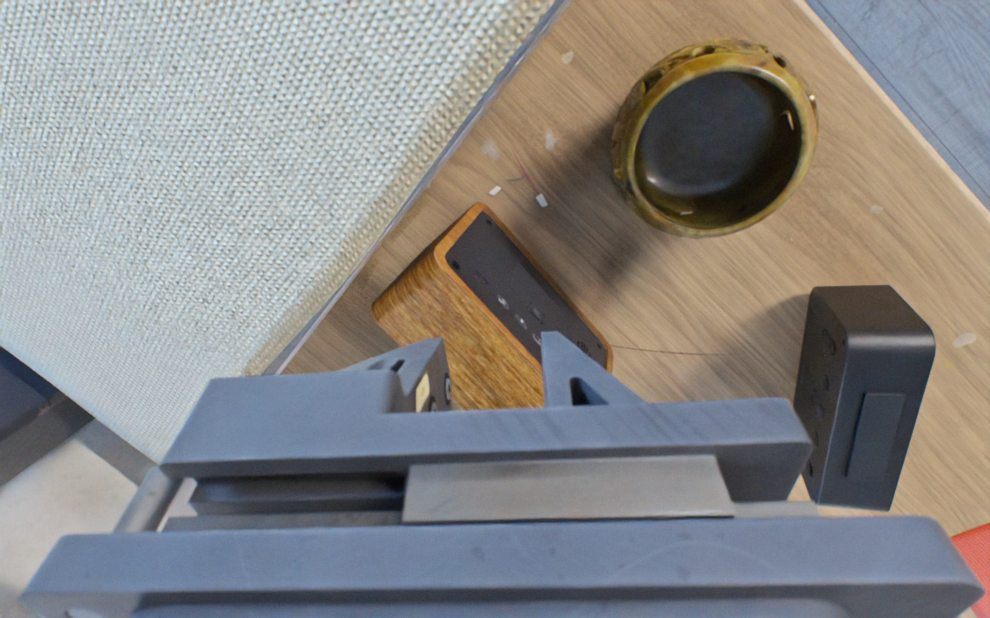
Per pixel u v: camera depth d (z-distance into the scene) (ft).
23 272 0.863
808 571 0.171
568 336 1.120
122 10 0.598
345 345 1.495
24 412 1.197
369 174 0.611
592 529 0.189
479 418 0.234
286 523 0.232
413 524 0.210
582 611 0.180
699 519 0.201
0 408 1.172
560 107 1.036
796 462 0.219
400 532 0.196
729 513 0.197
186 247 0.742
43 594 0.193
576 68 0.995
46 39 0.643
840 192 0.979
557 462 0.222
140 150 0.686
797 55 0.896
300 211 0.661
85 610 0.202
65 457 1.623
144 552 0.200
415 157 0.586
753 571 0.173
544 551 0.185
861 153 0.941
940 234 0.970
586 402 0.369
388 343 1.449
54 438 1.418
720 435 0.215
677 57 0.811
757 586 0.170
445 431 0.231
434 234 1.247
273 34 0.563
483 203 1.161
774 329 1.141
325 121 0.593
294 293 0.729
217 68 0.600
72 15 0.618
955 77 2.873
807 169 0.812
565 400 0.346
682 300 1.164
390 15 0.521
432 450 0.223
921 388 0.879
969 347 1.053
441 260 0.899
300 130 0.607
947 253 0.982
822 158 0.960
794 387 1.194
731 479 0.228
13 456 1.272
